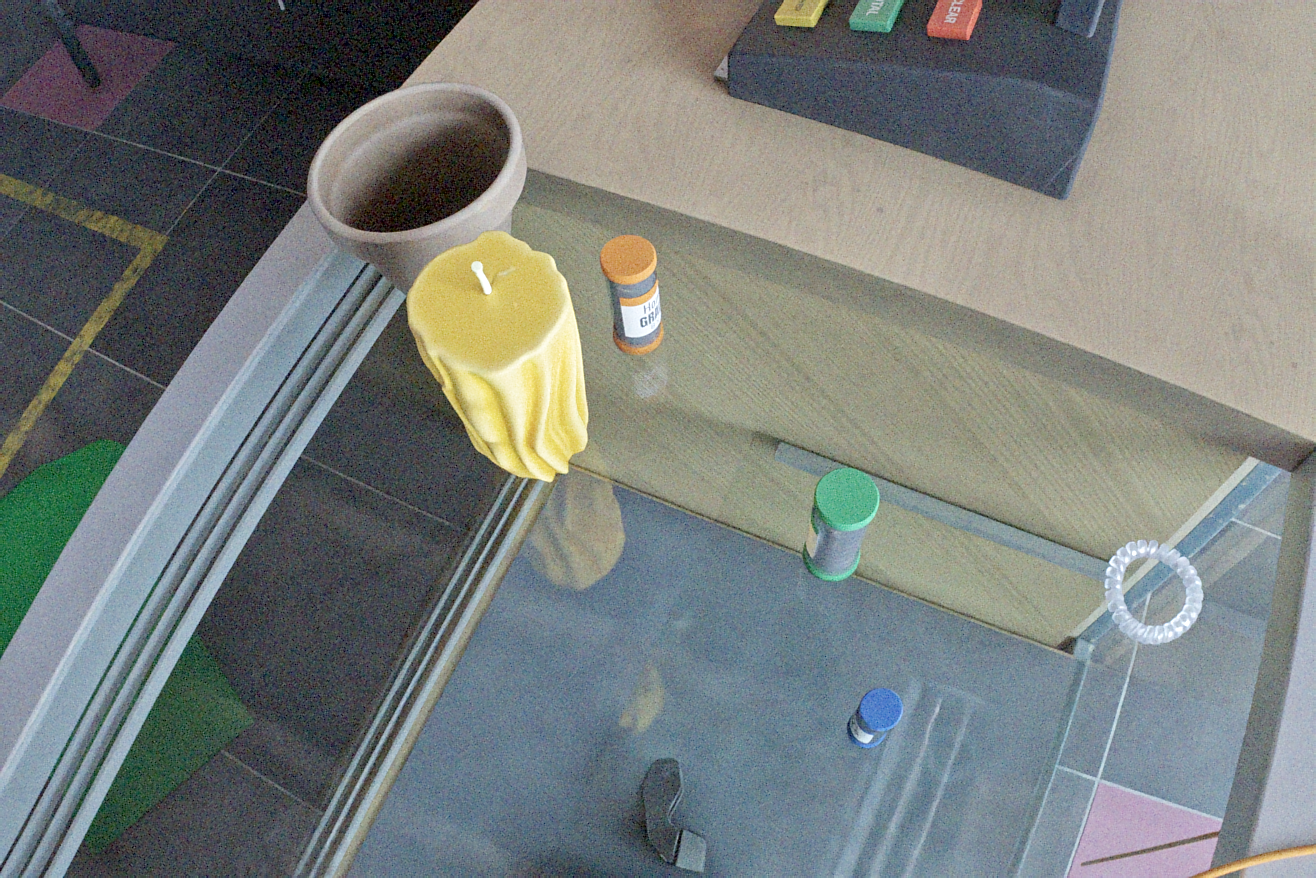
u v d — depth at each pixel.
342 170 0.498
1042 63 0.514
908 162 0.589
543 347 0.380
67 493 1.566
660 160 0.596
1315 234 0.557
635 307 0.488
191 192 1.918
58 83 2.184
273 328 0.549
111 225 1.890
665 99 0.624
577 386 0.450
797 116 0.612
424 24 1.790
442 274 0.399
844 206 0.573
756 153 0.596
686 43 0.652
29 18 2.375
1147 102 0.616
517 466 0.473
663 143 0.604
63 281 1.824
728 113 0.615
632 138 0.607
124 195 1.935
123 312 1.768
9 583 1.480
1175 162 0.588
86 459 1.601
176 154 1.985
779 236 0.563
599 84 0.634
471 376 0.382
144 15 1.919
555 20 0.672
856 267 0.551
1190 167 0.585
